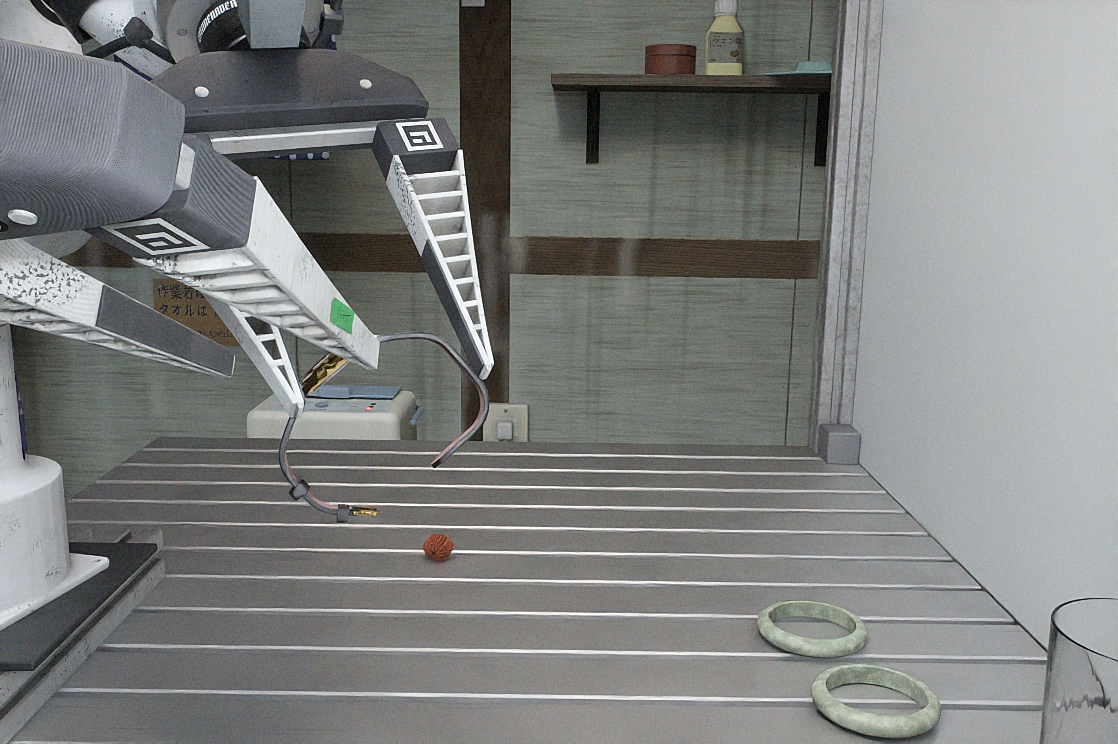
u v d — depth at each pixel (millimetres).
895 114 1010
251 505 951
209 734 573
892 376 1007
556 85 1629
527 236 1809
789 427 1867
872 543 877
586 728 585
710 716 599
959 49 851
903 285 979
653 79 1603
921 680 645
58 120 203
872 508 967
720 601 757
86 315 320
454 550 849
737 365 1847
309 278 293
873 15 1051
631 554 848
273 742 566
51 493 631
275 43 461
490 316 1838
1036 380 707
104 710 596
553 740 572
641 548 859
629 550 854
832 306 1112
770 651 680
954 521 847
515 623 716
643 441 1880
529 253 1814
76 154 203
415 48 1751
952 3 867
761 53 1737
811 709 608
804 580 797
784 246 1799
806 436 1870
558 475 1055
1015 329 740
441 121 489
